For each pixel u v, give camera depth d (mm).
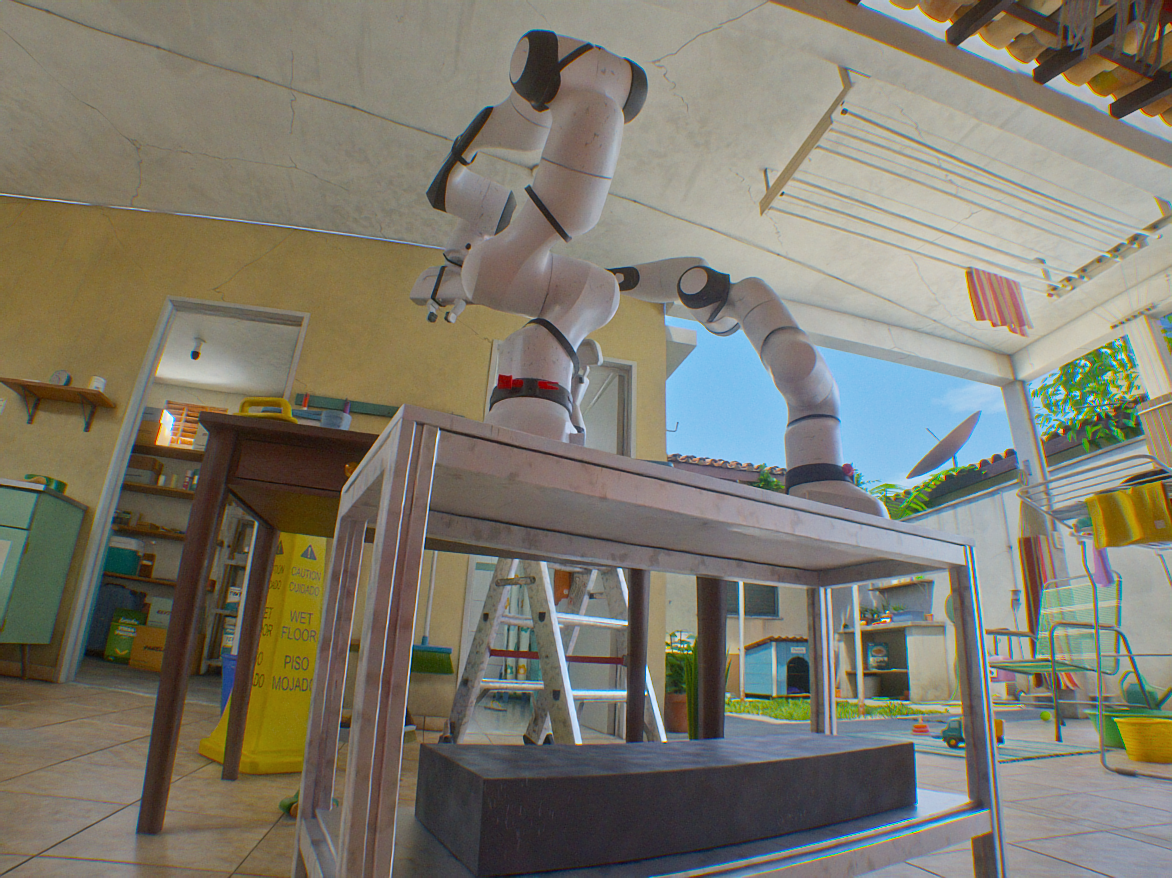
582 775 627
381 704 494
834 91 2416
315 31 2261
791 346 1130
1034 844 1043
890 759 858
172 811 1008
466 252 1221
